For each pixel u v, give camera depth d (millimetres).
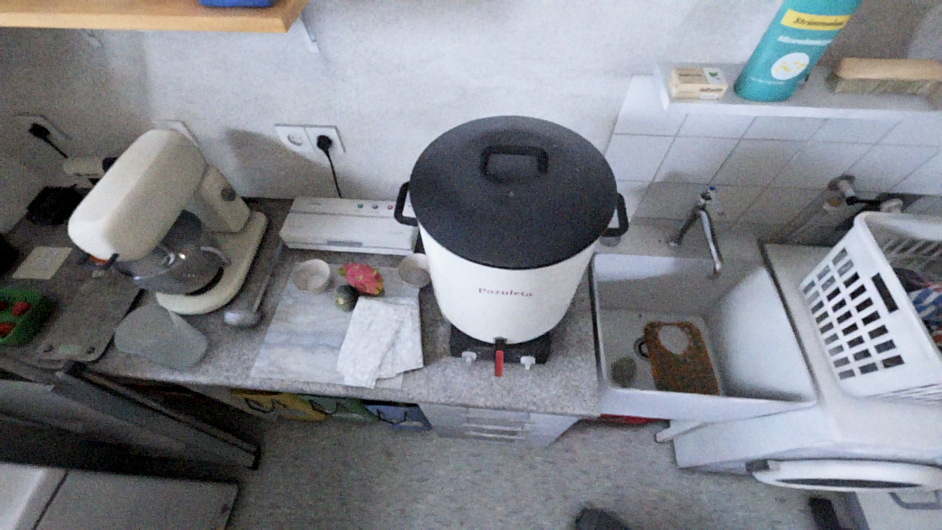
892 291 766
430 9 722
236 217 1078
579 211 590
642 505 1502
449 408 1059
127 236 770
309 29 769
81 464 1442
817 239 1180
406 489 1548
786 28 590
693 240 1136
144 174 811
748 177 997
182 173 881
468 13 722
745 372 1119
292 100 919
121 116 1007
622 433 1644
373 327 947
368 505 1521
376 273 994
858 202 942
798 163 946
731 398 890
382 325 950
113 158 1057
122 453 1512
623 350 1277
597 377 982
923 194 992
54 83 938
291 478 1577
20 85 951
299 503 1529
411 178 655
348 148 1033
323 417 1671
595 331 1024
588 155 662
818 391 915
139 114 996
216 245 963
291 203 1222
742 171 982
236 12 531
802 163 945
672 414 1110
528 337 826
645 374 1232
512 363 925
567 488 1538
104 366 942
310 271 1059
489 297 662
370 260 1097
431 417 1199
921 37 692
